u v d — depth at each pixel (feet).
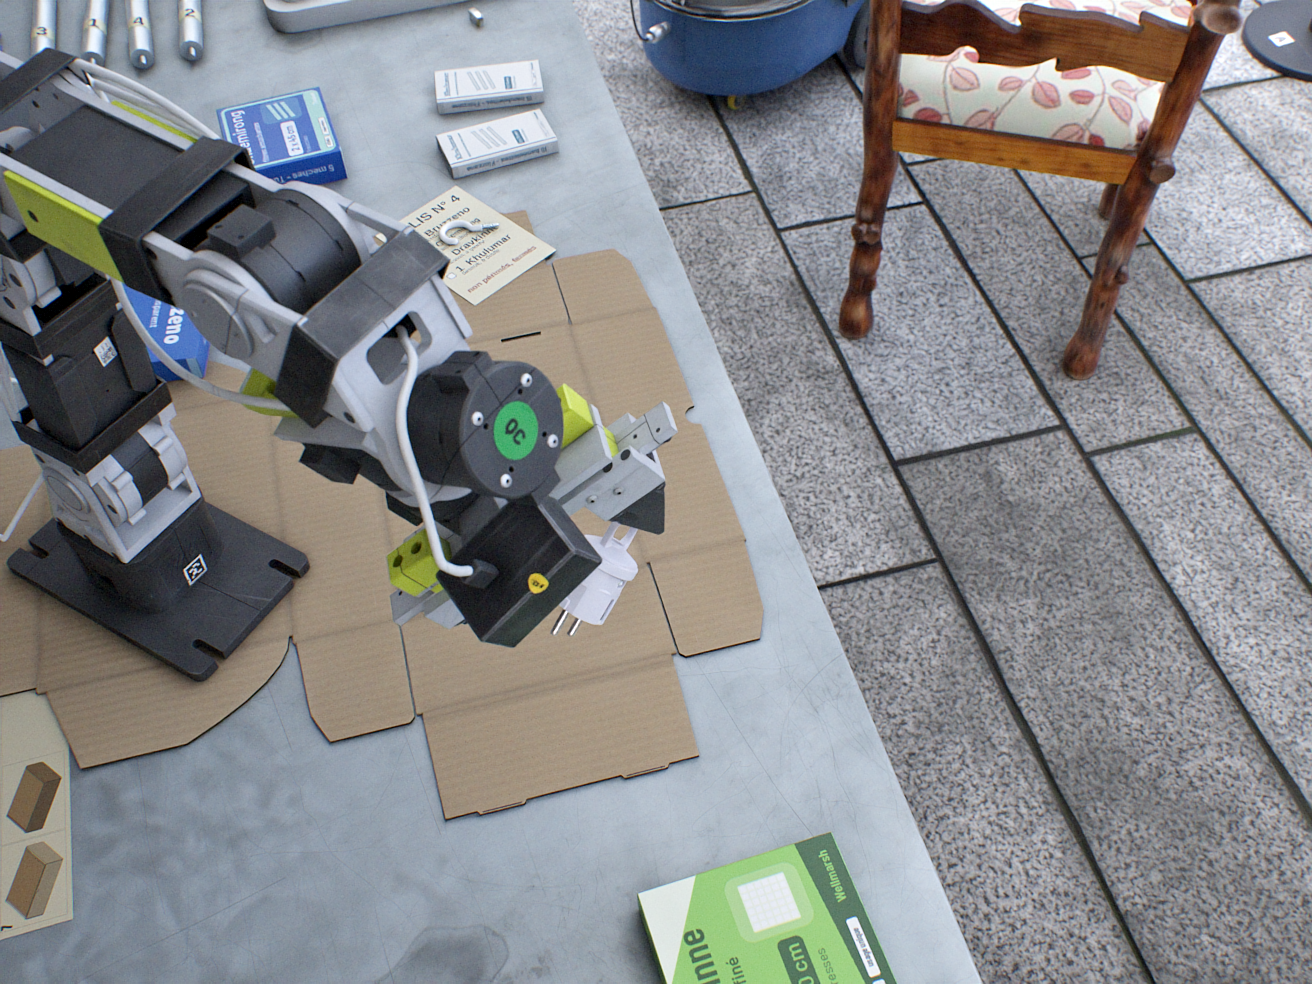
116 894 2.949
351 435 2.030
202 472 3.708
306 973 2.826
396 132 4.697
